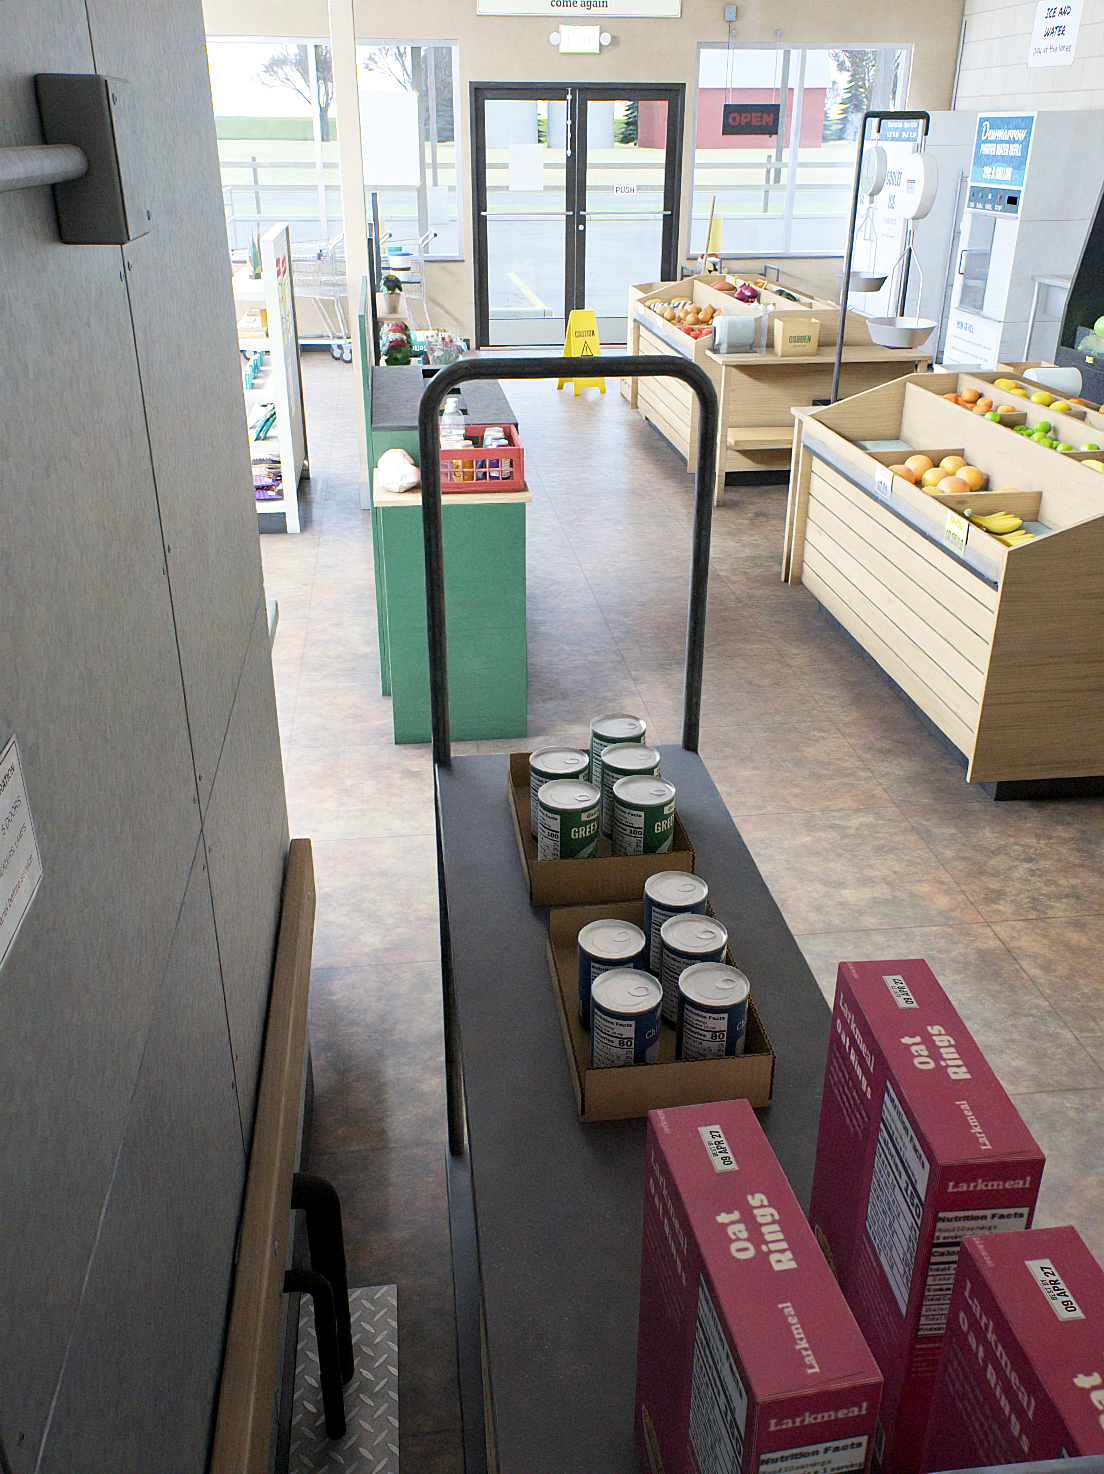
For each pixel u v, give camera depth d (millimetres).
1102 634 3529
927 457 4414
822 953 3093
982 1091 783
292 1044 1829
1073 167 8494
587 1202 1080
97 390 1018
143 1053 1068
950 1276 770
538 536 6257
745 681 4617
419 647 3996
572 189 11095
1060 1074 2705
